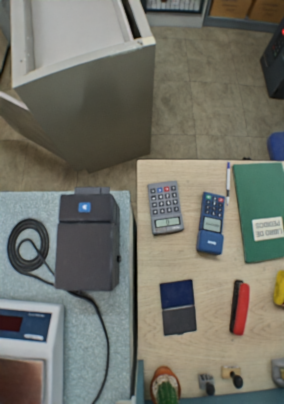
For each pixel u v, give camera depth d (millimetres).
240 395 555
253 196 697
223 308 630
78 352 466
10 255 517
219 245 628
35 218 542
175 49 1813
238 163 746
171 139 1594
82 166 1391
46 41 958
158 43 1829
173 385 523
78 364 459
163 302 626
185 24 1859
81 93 828
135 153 1479
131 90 911
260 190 703
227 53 1818
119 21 949
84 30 974
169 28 1881
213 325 618
